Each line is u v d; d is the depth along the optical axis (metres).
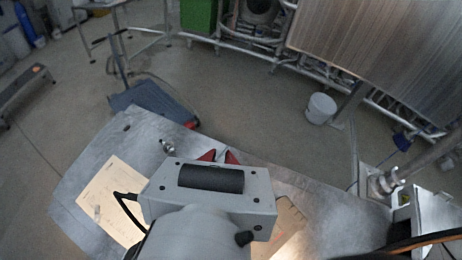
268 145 1.692
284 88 2.266
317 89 2.384
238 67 2.412
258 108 1.971
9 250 0.657
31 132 1.353
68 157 1.303
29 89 1.723
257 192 0.177
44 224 0.914
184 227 0.103
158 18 3.339
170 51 2.492
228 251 0.096
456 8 0.151
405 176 0.472
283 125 1.870
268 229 0.157
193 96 1.955
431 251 0.178
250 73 2.360
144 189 0.159
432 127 2.519
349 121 2.085
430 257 0.171
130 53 2.384
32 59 2.192
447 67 0.243
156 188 0.164
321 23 0.344
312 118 1.904
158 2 4.171
